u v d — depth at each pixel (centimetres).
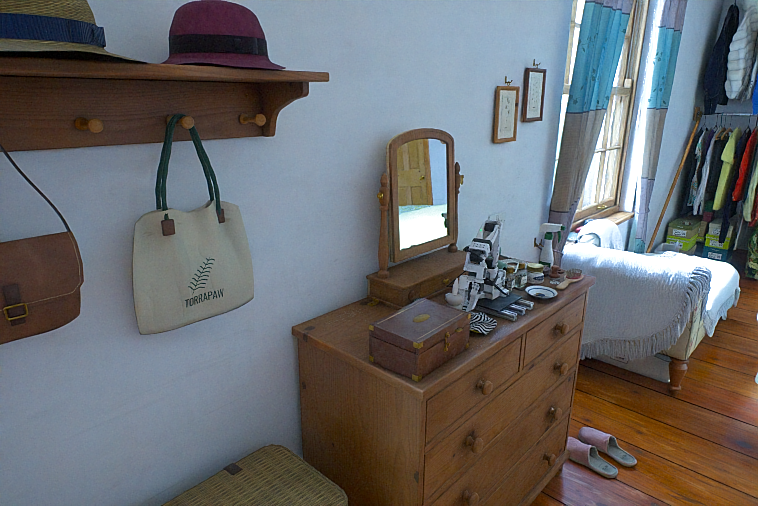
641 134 364.7
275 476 128.9
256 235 135.0
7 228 93.8
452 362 128.5
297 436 162.6
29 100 90.6
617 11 253.0
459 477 142.8
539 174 252.5
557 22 233.8
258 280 138.5
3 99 87.8
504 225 234.4
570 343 189.3
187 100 111.7
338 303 164.0
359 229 164.1
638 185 360.5
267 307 142.7
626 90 349.6
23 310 89.2
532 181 248.4
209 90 115.0
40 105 92.0
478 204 215.4
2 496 102.5
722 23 457.4
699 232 475.0
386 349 123.5
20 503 105.3
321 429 151.0
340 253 159.9
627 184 378.4
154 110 107.0
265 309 142.4
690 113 449.8
